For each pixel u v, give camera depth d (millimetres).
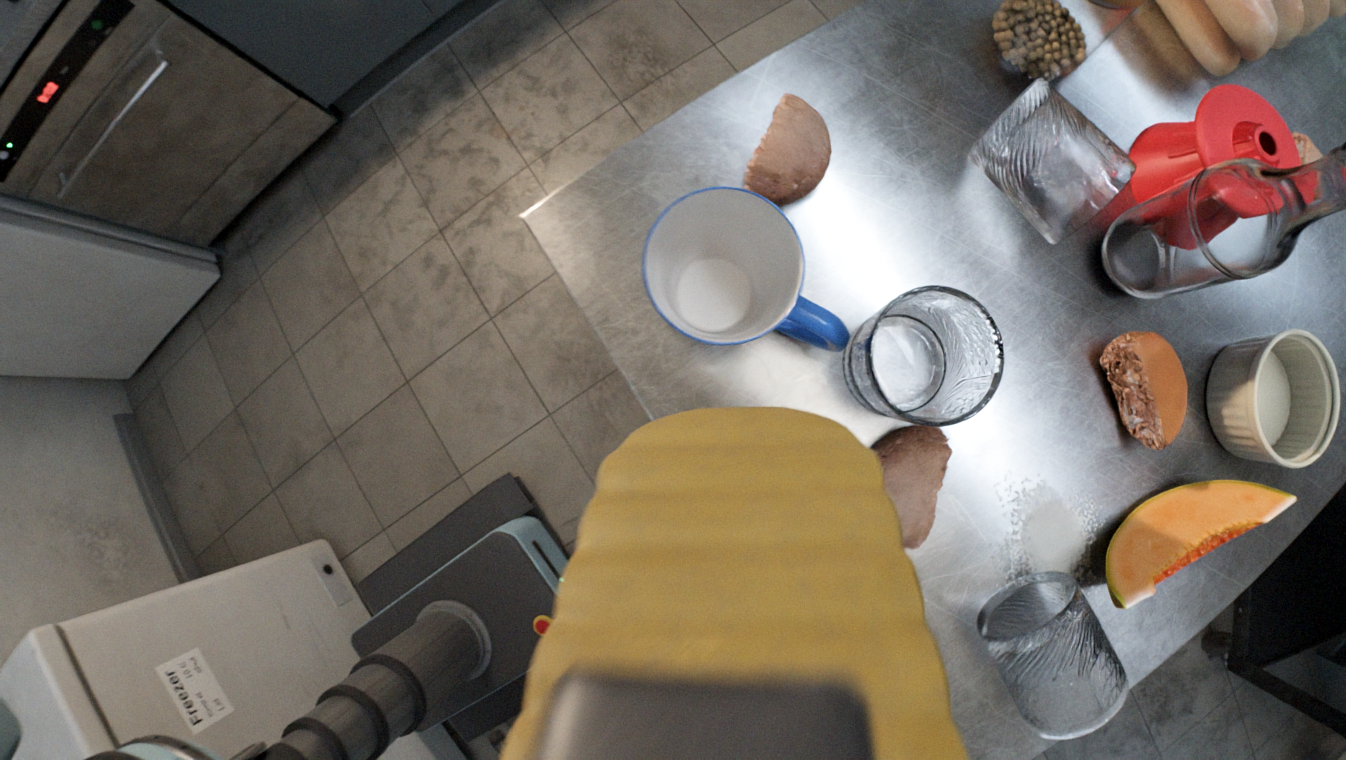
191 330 1491
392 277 1403
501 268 1367
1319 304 342
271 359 1446
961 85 385
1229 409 331
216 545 1464
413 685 841
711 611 122
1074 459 371
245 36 944
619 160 414
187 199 1185
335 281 1425
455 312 1379
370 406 1402
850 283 393
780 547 138
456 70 1399
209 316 1482
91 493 1242
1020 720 369
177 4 772
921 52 389
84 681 622
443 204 1391
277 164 1316
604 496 163
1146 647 358
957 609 378
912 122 389
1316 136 341
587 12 1360
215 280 1426
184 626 853
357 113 1433
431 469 1378
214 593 960
